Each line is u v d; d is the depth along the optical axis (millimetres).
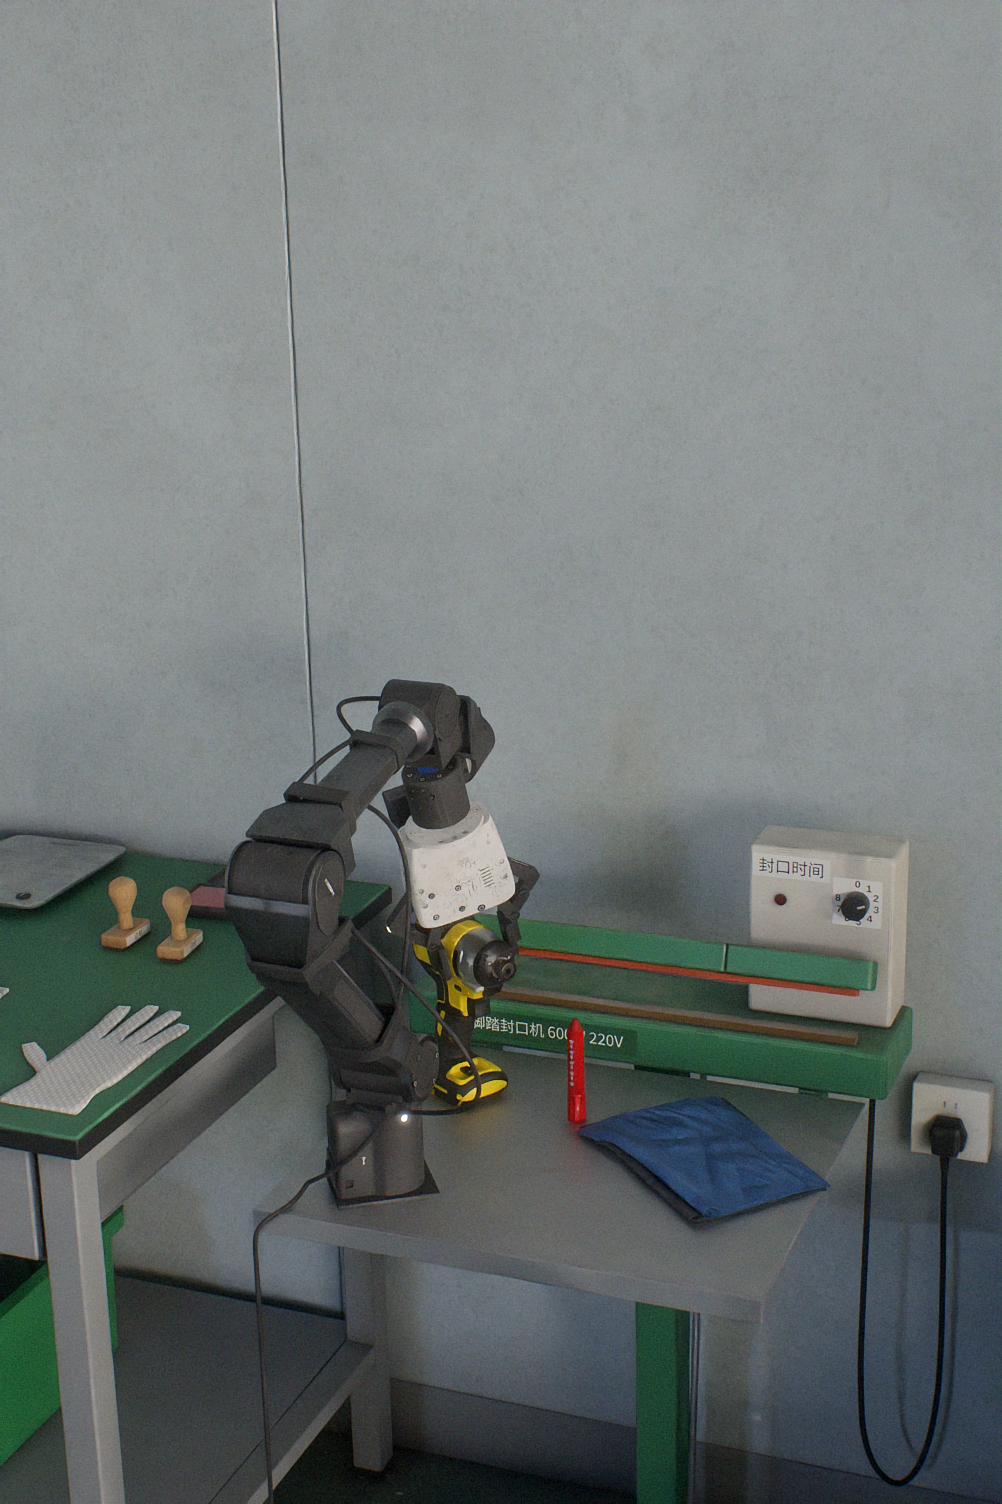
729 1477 2718
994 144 2164
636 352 2359
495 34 2318
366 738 1925
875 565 2328
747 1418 2687
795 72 2215
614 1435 2764
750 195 2267
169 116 2483
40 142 2553
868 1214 2384
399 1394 2872
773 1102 2190
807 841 2225
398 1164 2008
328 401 2510
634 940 2249
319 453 2533
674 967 2238
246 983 2354
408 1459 2868
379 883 2666
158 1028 2236
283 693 2641
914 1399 2594
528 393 2418
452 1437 2859
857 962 2166
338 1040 1917
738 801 2462
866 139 2208
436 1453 2876
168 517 2631
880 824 2407
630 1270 1887
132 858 2748
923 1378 2581
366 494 2525
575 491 2430
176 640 2676
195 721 2699
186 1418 2622
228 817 2720
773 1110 2173
